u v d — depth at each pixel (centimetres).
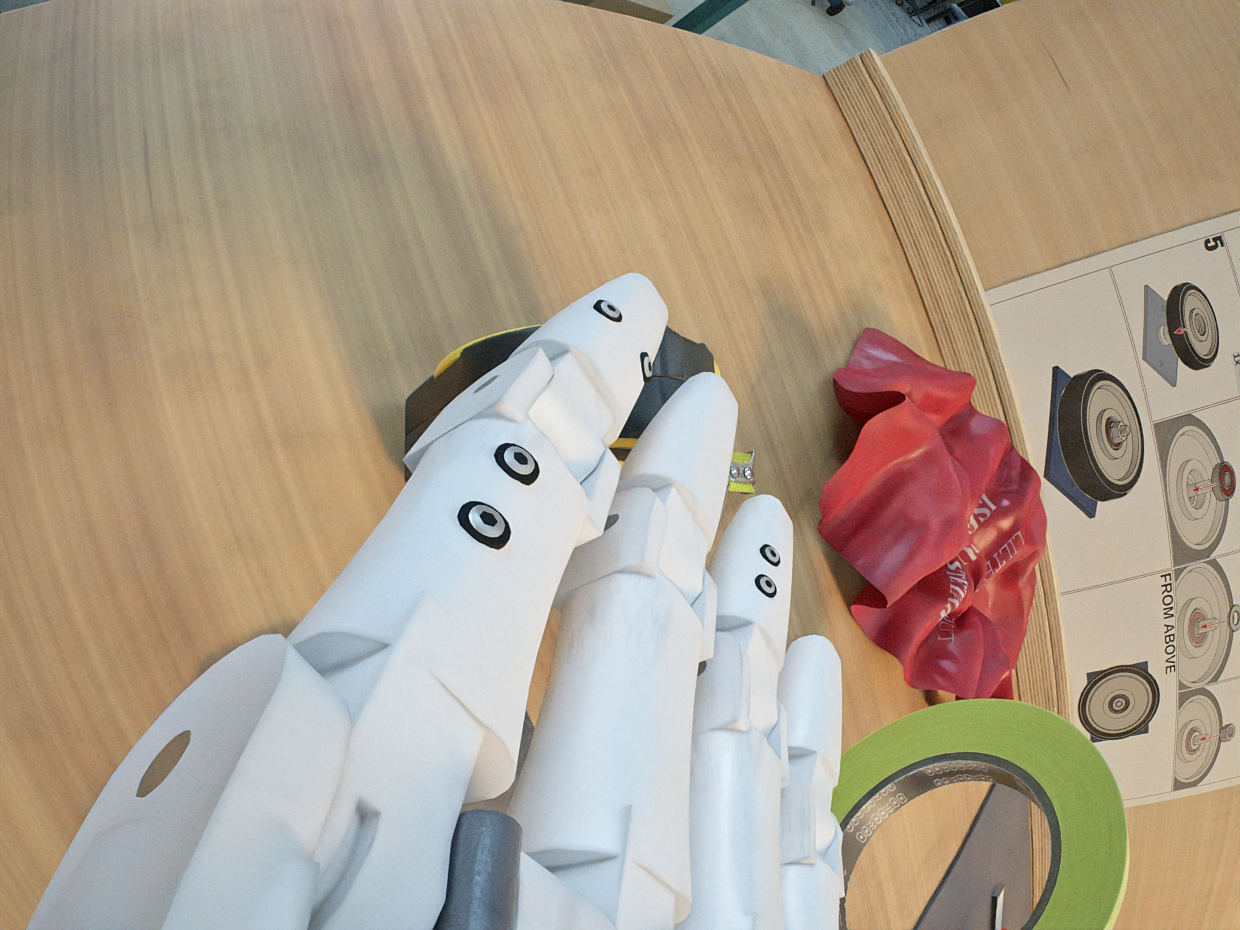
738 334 23.9
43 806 8.1
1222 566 29.5
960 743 18.6
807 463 25.3
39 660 8.9
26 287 9.5
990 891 33.4
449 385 12.3
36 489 9.4
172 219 11.9
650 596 5.9
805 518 24.5
